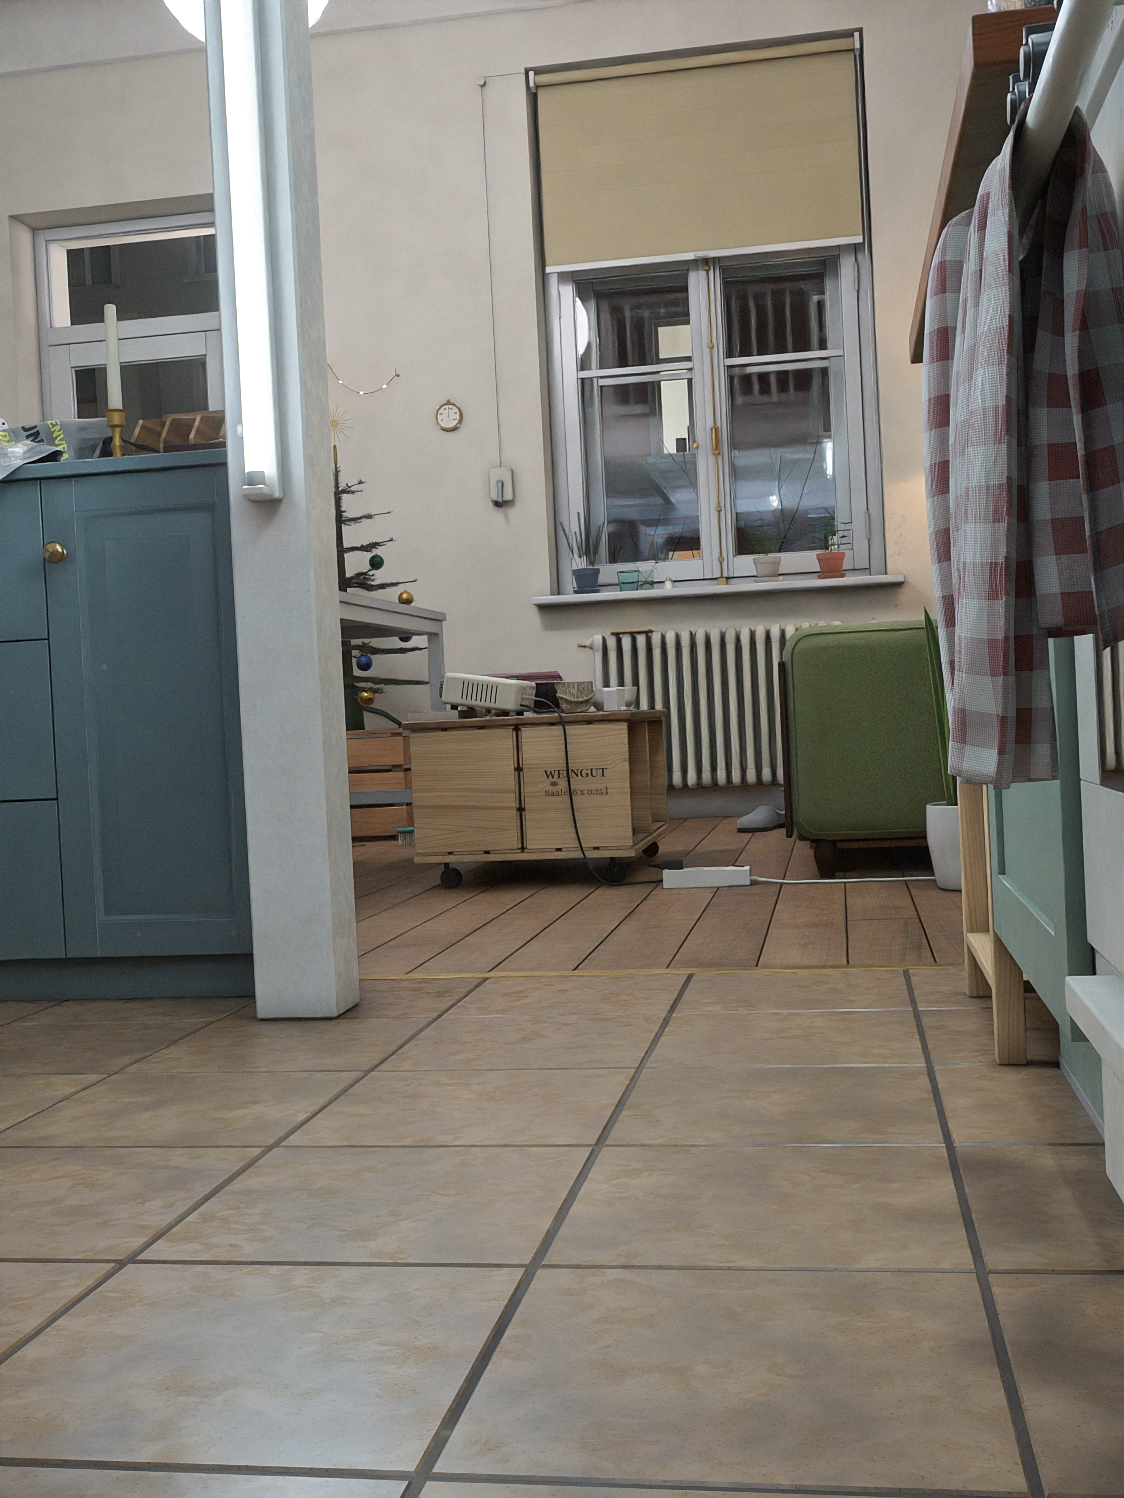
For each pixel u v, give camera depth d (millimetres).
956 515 974
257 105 2205
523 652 6227
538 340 6201
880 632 3681
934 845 3401
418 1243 1262
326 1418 950
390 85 6259
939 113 5907
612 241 6180
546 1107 1681
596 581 6135
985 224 940
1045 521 913
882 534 6159
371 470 6312
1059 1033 1752
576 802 3822
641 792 4181
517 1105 1697
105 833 2487
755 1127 1561
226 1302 1152
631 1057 1906
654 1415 933
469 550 6253
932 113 5911
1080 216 849
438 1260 1220
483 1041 2045
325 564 2291
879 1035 1960
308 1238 1288
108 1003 2480
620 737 3800
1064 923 1187
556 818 3831
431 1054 1981
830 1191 1344
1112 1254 1162
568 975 2525
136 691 2466
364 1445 912
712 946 2763
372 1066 1932
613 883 3803
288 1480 875
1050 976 1286
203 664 2449
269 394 2212
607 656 6170
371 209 6285
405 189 6260
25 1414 977
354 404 6317
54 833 2494
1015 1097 1627
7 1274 1236
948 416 1046
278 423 2227
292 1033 2161
